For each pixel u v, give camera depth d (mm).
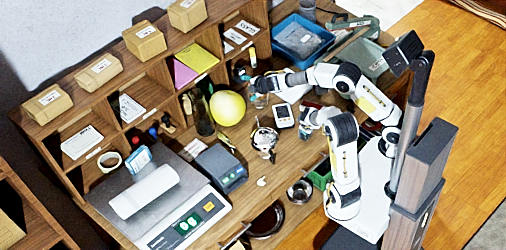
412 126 1547
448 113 3231
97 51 1910
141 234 1753
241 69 2190
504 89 3352
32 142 1657
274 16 2482
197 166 1969
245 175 1959
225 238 1977
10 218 1615
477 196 2921
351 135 1508
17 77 1726
